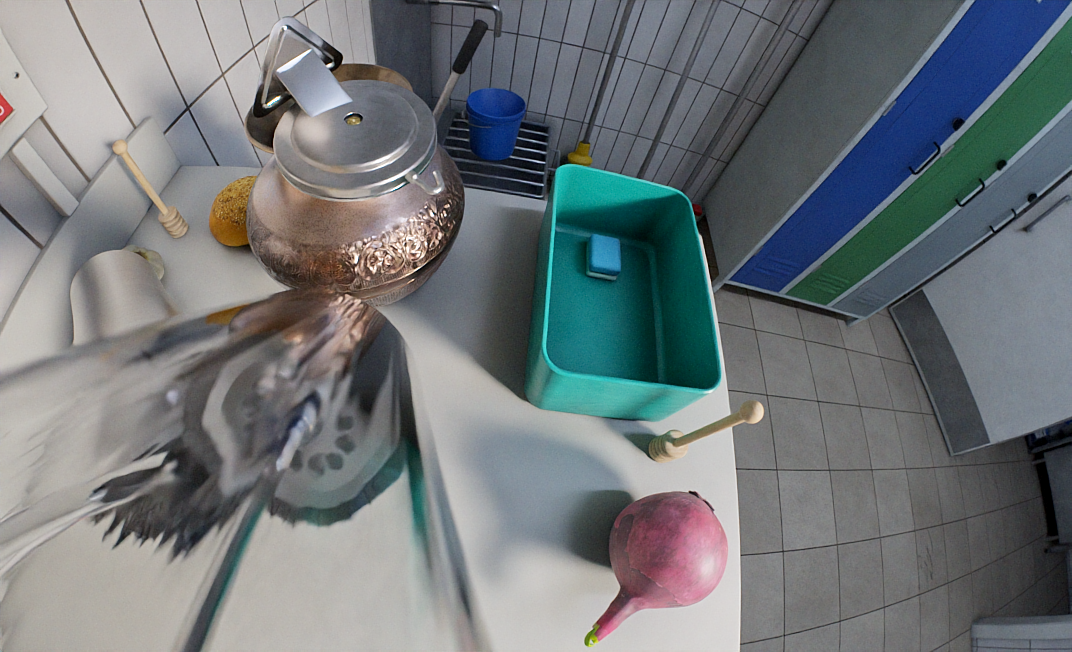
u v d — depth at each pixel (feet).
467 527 0.745
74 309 0.525
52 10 0.345
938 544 3.991
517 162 5.142
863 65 2.380
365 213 0.601
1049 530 4.551
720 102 4.034
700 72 3.733
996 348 3.930
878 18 2.093
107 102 0.649
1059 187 2.547
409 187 0.642
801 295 4.827
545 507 0.791
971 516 4.316
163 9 0.695
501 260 1.052
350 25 1.948
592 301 1.029
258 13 1.145
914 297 5.368
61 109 0.505
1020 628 2.566
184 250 0.887
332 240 0.589
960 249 3.387
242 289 0.874
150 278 0.657
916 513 4.166
